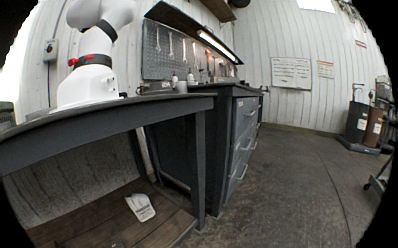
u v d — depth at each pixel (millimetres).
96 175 602
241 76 2772
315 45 1244
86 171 538
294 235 338
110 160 703
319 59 1318
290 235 353
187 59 1142
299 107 2031
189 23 844
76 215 330
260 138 2027
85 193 506
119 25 210
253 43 2253
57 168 345
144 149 961
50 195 259
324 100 1534
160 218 494
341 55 814
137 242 325
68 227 218
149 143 901
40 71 192
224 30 1951
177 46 987
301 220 417
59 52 262
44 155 52
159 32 779
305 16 1029
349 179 424
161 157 940
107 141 678
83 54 160
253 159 1372
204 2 1144
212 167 616
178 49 1007
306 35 1289
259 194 808
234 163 586
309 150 1302
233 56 1820
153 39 757
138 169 840
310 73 1594
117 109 134
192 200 466
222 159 499
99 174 624
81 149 504
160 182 1010
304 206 516
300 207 527
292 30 1471
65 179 385
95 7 117
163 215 516
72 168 450
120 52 624
